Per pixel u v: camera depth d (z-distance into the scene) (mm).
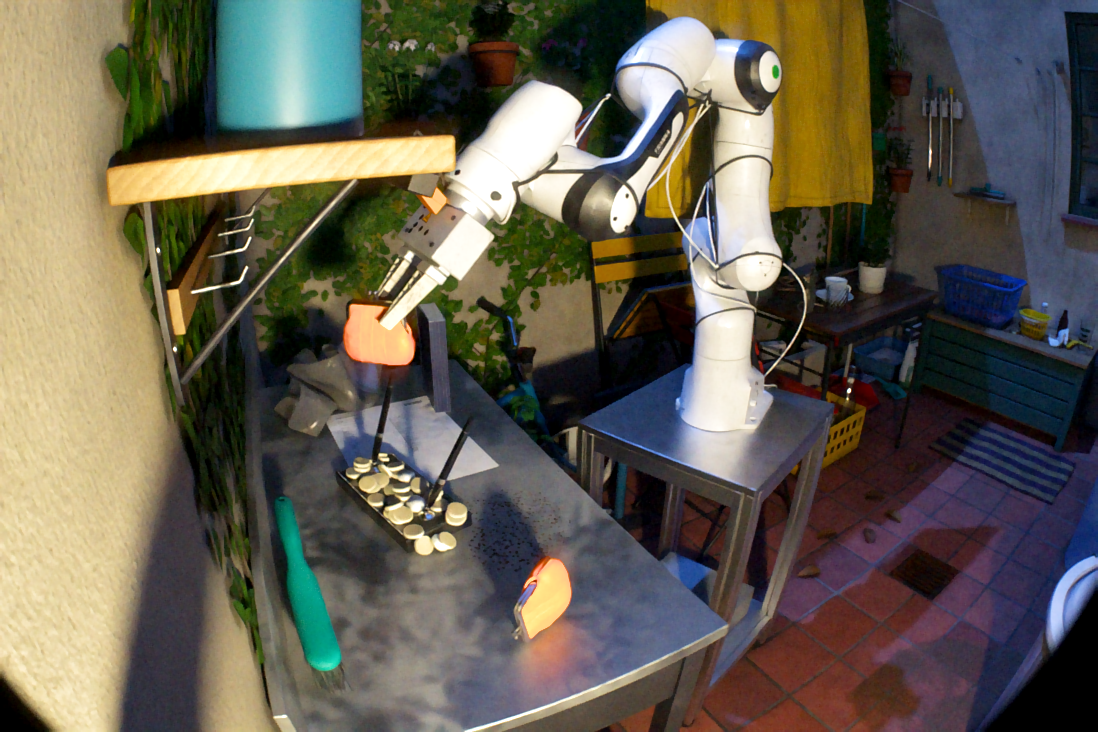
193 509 345
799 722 957
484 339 2077
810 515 1801
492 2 1850
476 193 661
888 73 2728
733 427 1042
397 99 1658
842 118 1446
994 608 1088
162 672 169
